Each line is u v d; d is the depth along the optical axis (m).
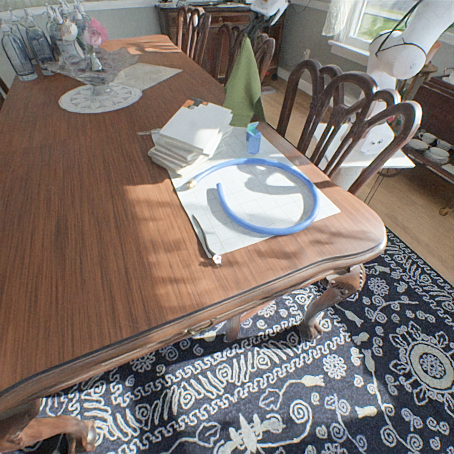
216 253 0.585
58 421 0.729
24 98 1.185
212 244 0.603
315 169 0.818
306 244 0.611
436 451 0.910
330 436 0.951
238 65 0.912
